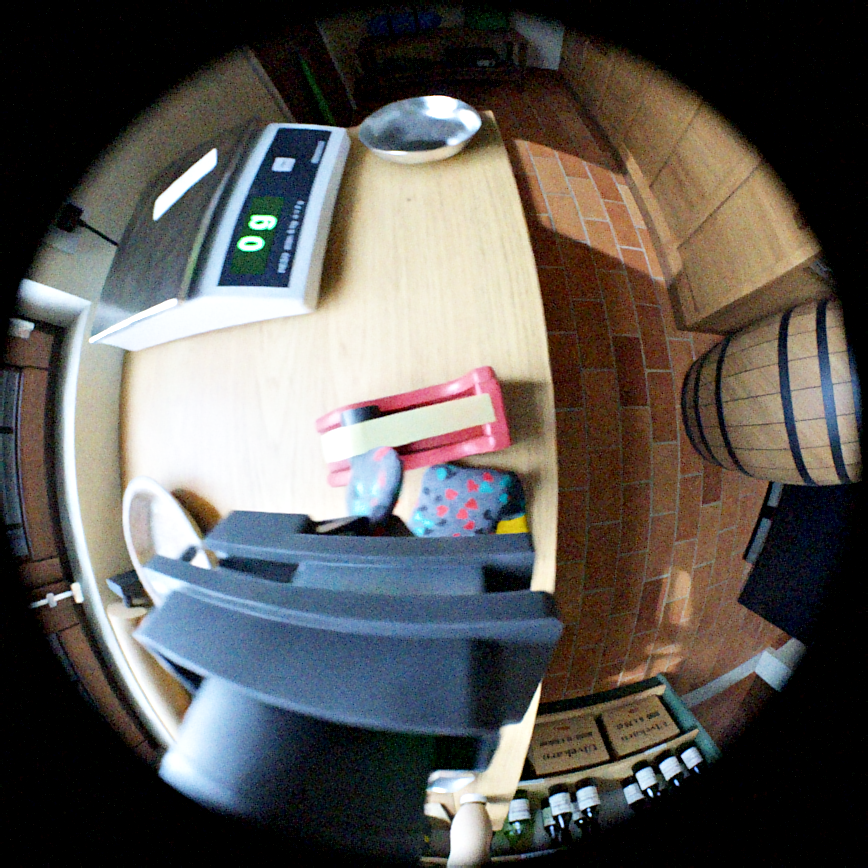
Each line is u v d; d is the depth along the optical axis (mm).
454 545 65
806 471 392
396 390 272
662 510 1020
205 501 296
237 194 211
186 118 265
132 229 212
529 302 260
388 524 117
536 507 256
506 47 846
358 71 1090
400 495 123
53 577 182
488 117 267
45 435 231
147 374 315
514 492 248
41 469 202
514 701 60
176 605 51
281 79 506
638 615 1015
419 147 270
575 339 1079
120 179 202
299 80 441
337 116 1027
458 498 241
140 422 315
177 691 250
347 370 278
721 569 959
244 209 216
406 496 269
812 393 328
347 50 861
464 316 266
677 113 426
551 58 880
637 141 769
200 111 289
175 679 259
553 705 1011
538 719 934
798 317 363
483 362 264
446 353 268
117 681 239
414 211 274
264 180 220
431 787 255
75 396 238
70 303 212
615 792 493
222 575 58
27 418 174
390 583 60
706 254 691
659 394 1032
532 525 256
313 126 234
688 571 989
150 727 232
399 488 123
